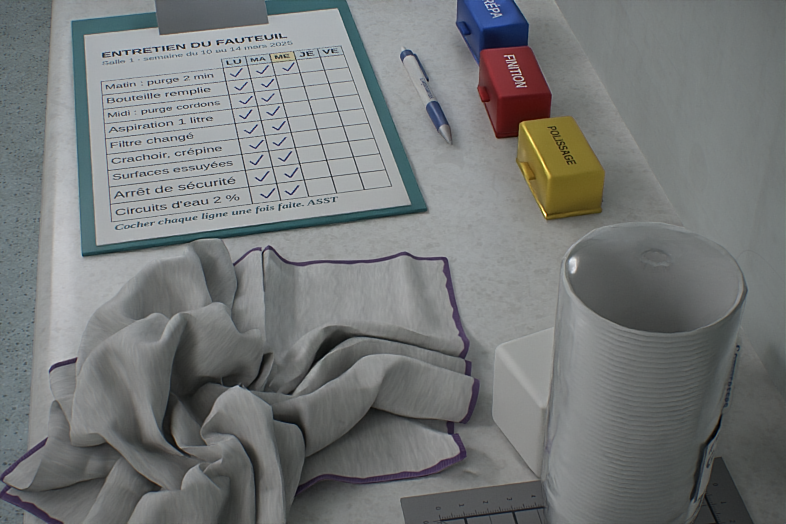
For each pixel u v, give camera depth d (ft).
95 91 3.319
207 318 2.357
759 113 2.429
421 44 3.517
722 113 2.601
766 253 2.469
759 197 2.471
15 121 8.576
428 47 3.504
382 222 2.906
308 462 2.343
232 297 2.646
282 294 2.692
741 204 2.559
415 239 2.858
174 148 3.116
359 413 2.355
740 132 2.525
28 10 9.753
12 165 8.184
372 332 2.488
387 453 2.365
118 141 3.141
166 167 3.055
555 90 3.331
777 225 2.406
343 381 2.359
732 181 2.590
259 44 3.497
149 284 2.577
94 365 2.347
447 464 2.312
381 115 3.226
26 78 8.996
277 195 2.966
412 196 2.964
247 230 2.870
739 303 1.645
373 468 2.338
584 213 2.915
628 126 3.184
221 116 3.224
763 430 2.408
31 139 8.410
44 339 2.620
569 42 3.519
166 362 2.303
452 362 2.499
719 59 2.585
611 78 3.272
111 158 3.086
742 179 2.541
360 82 3.343
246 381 2.432
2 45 9.351
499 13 3.415
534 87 3.130
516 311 2.671
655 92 2.969
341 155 3.088
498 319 2.652
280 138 3.146
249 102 3.273
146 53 3.465
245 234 2.870
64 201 2.977
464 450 2.312
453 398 2.410
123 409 2.314
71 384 2.492
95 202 2.951
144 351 2.299
